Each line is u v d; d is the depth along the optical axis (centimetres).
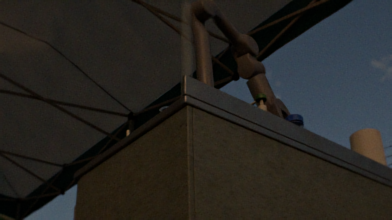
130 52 358.2
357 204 134.3
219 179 104.4
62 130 436.5
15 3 341.2
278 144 122.5
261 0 303.2
